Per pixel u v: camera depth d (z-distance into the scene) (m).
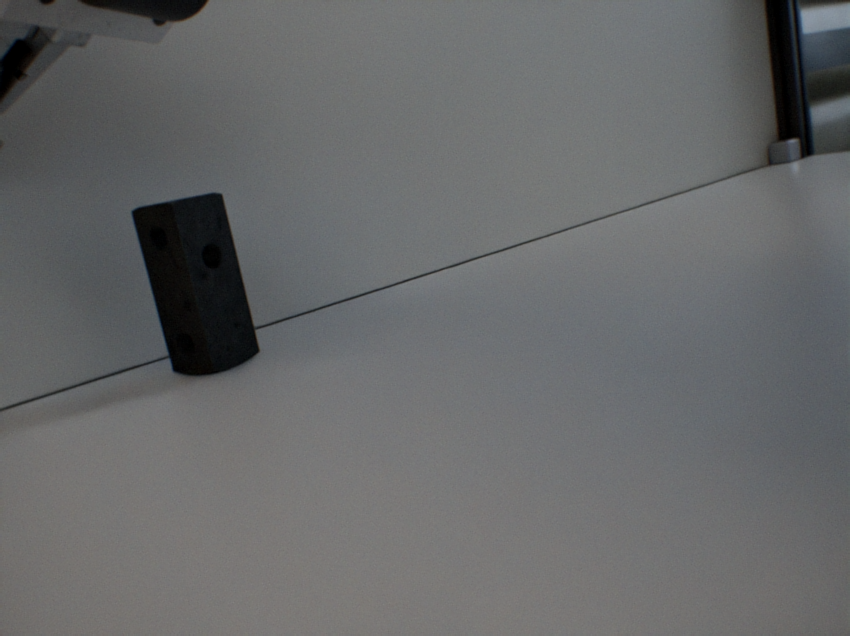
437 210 0.469
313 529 0.166
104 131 0.353
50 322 0.342
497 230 0.499
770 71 0.687
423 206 0.462
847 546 0.125
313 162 0.417
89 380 0.352
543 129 0.521
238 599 0.144
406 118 0.453
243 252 0.395
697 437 0.175
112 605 0.151
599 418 0.196
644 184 0.587
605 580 0.128
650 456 0.170
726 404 0.190
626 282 0.341
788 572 0.121
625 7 0.567
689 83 0.616
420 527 0.158
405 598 0.134
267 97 0.400
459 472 0.180
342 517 0.169
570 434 0.190
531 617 0.122
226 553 0.163
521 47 0.506
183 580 0.156
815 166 0.617
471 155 0.483
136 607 0.149
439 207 0.470
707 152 0.634
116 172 0.356
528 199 0.514
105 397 0.318
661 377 0.216
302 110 0.412
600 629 0.116
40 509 0.209
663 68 0.596
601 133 0.556
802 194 0.490
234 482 0.201
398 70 0.448
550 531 0.147
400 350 0.301
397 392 0.249
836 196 0.458
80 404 0.315
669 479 0.158
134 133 0.360
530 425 0.200
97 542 0.181
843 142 0.895
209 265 0.325
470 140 0.483
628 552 0.135
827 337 0.223
